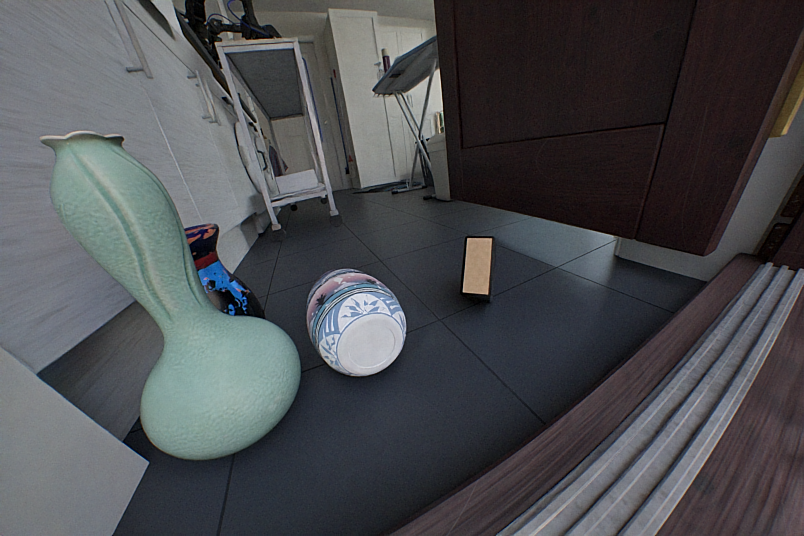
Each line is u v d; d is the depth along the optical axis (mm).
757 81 235
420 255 714
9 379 149
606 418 160
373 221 1224
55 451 161
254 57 911
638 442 139
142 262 165
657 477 120
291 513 187
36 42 234
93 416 237
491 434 230
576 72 438
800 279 238
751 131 251
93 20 332
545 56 485
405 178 3786
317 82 3020
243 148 1238
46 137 124
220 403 190
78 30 298
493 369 307
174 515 189
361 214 1457
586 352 300
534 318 385
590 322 350
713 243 317
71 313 212
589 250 582
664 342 209
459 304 459
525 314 398
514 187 699
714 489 110
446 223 996
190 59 755
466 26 669
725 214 295
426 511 132
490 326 387
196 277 210
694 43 272
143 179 160
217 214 697
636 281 425
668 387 162
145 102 435
